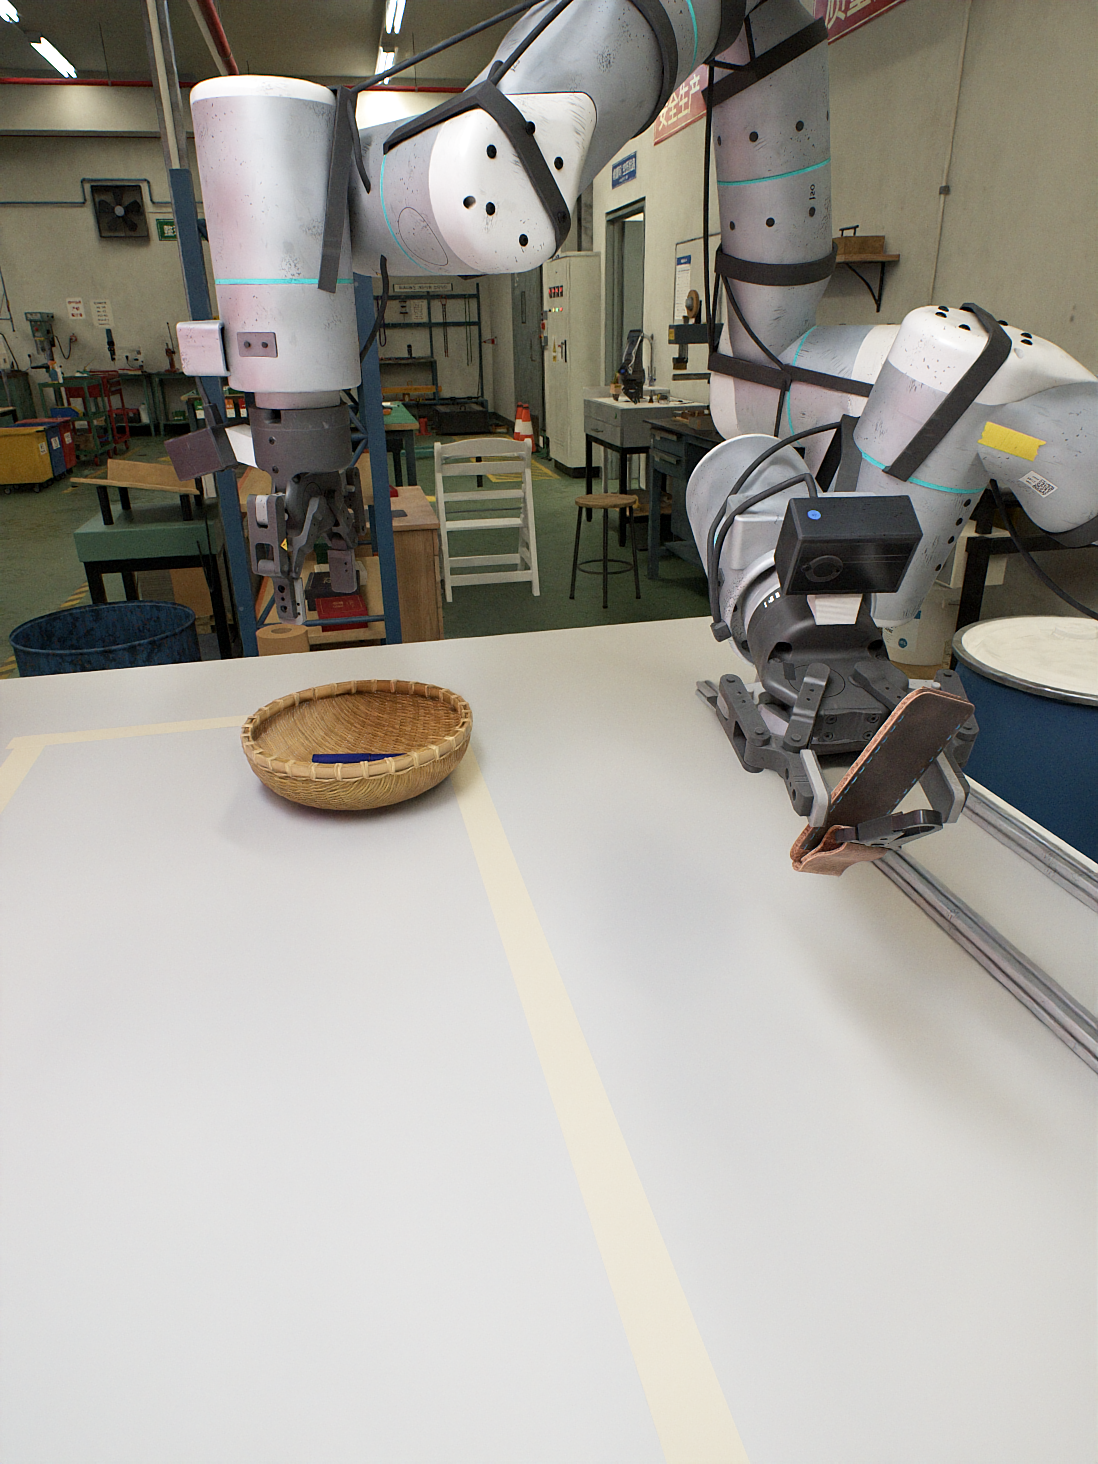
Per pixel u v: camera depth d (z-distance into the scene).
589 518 6.557
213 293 12.668
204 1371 0.447
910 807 0.945
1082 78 2.741
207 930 0.777
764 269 0.881
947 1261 0.491
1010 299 3.121
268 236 0.621
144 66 9.033
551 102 0.586
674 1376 0.440
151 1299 0.481
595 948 0.744
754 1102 0.594
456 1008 0.682
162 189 12.101
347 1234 0.513
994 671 1.505
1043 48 2.875
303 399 0.684
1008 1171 0.542
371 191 0.636
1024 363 0.582
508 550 5.785
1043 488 0.623
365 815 0.955
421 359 13.162
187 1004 0.692
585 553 5.663
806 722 0.500
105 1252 0.507
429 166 0.581
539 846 0.891
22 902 0.822
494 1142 0.569
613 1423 0.422
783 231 0.860
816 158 0.835
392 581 2.363
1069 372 0.600
